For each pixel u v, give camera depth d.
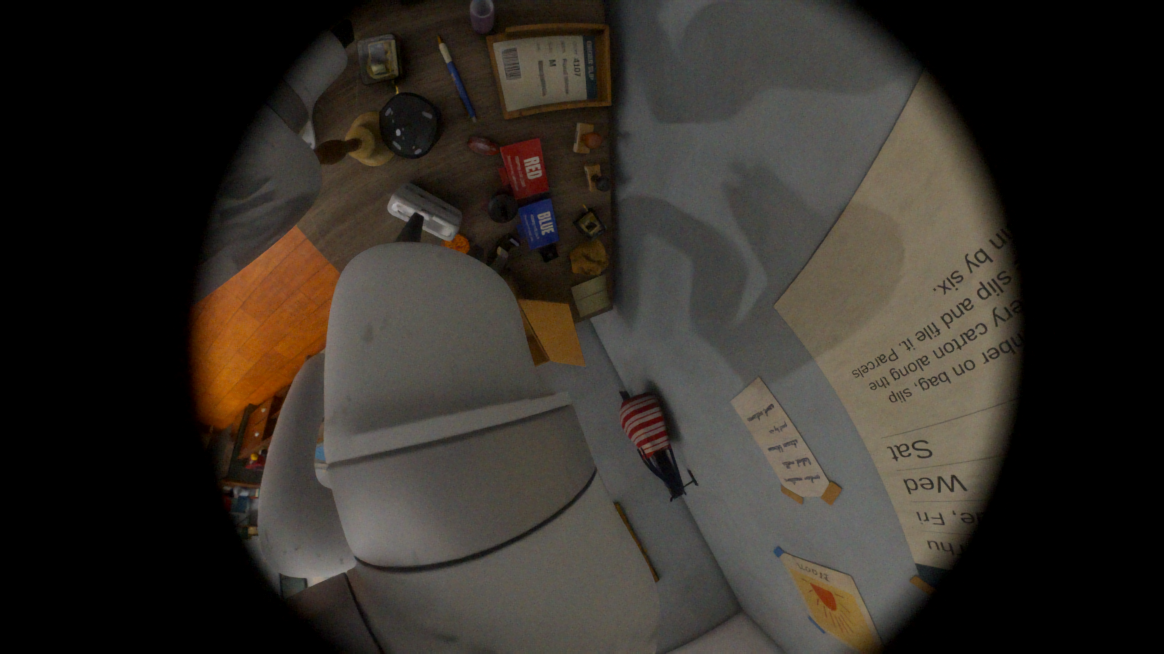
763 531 0.297
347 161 0.135
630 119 0.258
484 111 0.196
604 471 0.961
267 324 0.486
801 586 0.177
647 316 0.550
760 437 0.273
